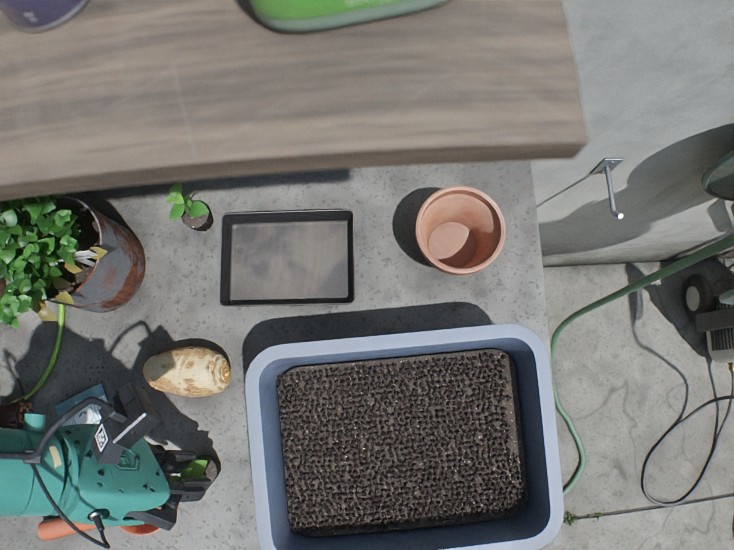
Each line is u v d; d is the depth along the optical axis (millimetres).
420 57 240
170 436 682
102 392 685
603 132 671
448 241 713
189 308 707
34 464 399
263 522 552
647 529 1463
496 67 239
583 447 1501
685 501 1480
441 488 615
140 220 725
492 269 714
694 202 991
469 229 715
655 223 1143
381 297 708
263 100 237
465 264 709
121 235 654
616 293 1075
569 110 236
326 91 237
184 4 245
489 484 611
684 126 652
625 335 1549
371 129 235
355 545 579
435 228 715
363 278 712
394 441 623
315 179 732
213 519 666
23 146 235
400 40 241
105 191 732
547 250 1370
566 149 241
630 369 1534
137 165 233
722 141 698
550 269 1578
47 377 689
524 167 735
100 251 569
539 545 547
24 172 233
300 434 624
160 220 725
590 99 582
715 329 1373
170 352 654
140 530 634
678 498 1476
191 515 667
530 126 235
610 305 1562
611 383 1528
